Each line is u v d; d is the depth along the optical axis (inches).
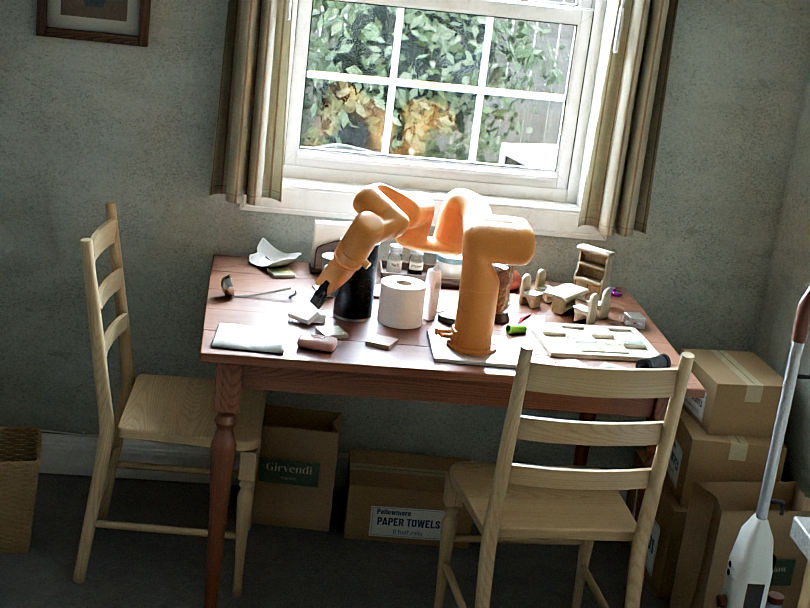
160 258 159.39
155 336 162.22
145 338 162.20
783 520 141.01
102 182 156.15
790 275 159.24
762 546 122.72
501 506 123.26
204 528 157.02
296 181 158.93
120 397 151.95
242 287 146.08
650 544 156.61
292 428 155.93
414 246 139.96
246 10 145.53
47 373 162.54
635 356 137.25
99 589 142.20
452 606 146.65
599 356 136.60
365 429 168.01
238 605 142.19
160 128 154.81
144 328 161.81
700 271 165.26
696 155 160.82
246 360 127.24
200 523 158.04
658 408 133.79
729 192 162.53
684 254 164.44
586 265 153.71
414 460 164.46
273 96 152.54
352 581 149.34
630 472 123.92
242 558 142.39
